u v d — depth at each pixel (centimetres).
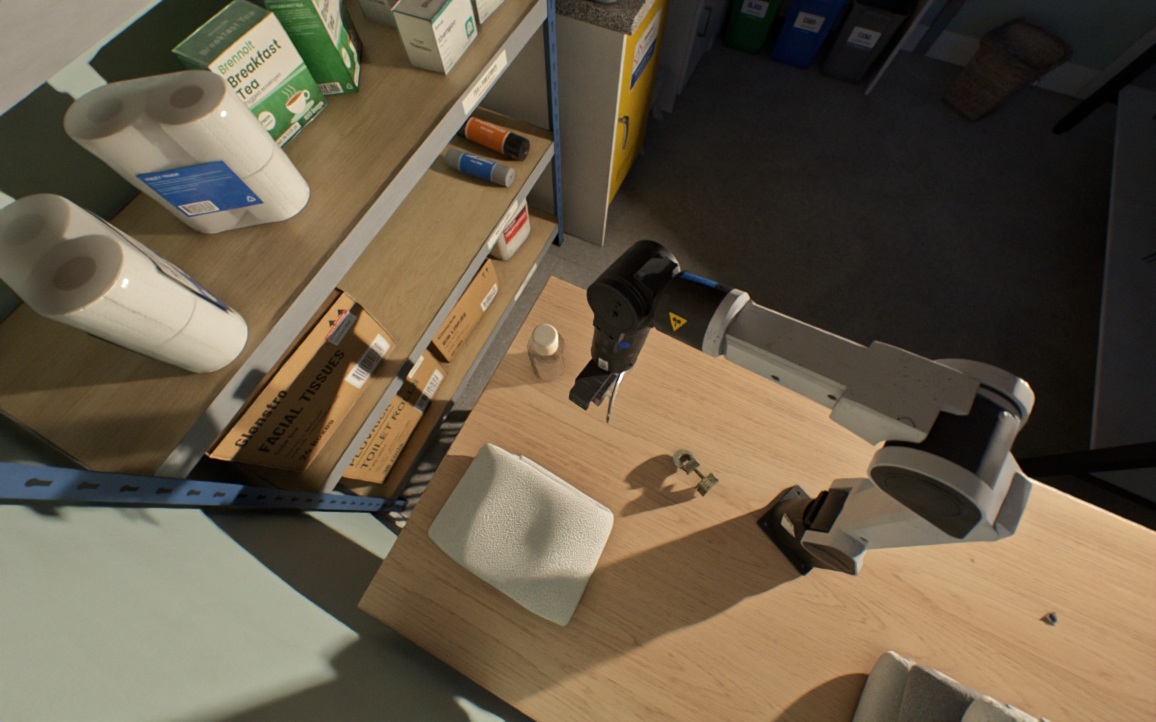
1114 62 193.5
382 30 90.5
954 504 25.9
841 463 66.0
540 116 135.7
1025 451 148.1
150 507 61.9
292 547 74.2
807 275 175.2
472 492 61.8
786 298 171.5
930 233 181.6
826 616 58.6
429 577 61.3
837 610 58.9
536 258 163.0
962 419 26.6
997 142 199.4
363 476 119.7
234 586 53.4
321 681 44.7
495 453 63.8
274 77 72.0
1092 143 198.1
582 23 104.3
